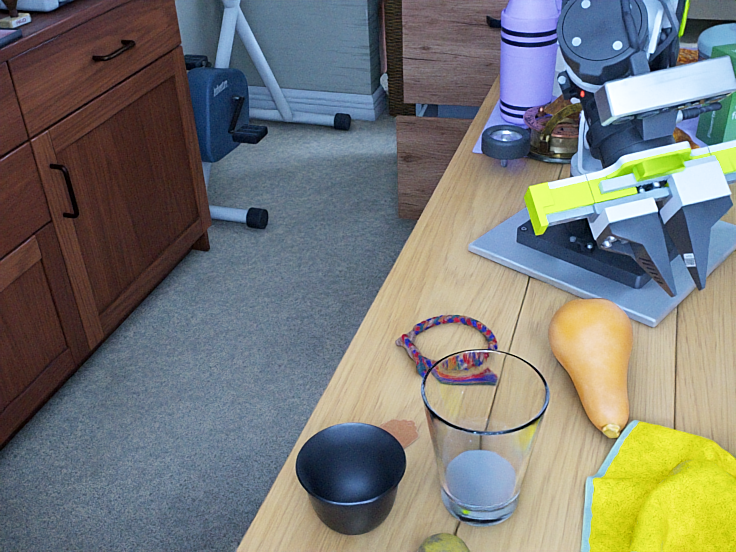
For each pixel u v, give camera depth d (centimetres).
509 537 55.1
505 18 106.1
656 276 60.1
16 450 171.0
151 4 188.6
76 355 179.7
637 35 55.1
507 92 111.0
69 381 189.2
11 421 162.5
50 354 172.3
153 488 160.5
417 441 63.0
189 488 160.1
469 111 249.1
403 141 214.1
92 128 174.2
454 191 97.6
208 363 192.5
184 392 184.2
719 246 83.0
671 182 60.5
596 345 63.8
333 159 284.4
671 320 74.4
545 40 105.6
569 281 78.9
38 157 159.5
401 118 210.8
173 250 213.1
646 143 60.0
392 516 57.0
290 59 311.0
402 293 80.0
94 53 171.4
